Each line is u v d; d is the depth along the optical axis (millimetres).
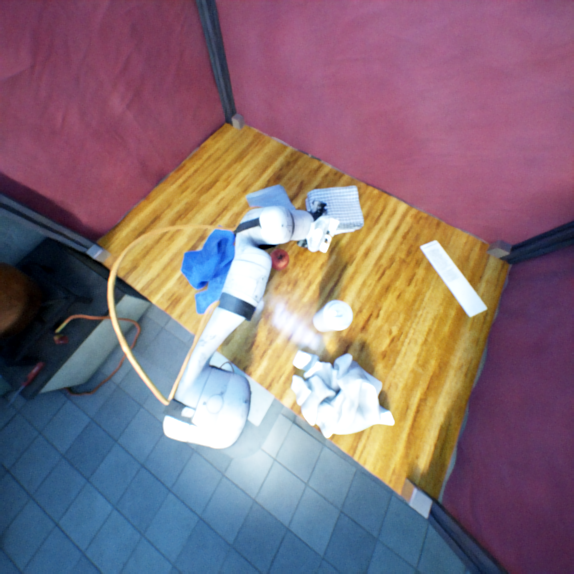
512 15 339
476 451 447
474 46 384
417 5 384
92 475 1037
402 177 667
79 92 467
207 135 826
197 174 772
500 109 428
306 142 768
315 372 501
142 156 661
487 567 311
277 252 601
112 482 1026
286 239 377
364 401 477
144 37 511
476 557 328
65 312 942
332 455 1062
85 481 1027
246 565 927
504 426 430
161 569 923
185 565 927
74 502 1000
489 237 658
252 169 781
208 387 265
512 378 469
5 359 857
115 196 653
